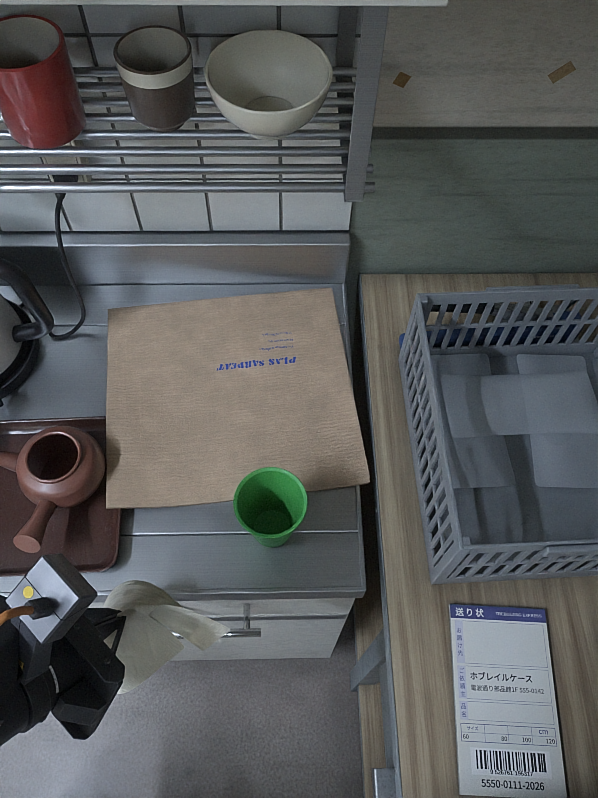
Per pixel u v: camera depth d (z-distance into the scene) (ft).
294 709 4.873
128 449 2.894
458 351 3.160
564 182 2.987
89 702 1.732
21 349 3.094
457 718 2.469
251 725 4.819
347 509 2.861
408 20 2.313
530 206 3.114
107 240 3.156
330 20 2.284
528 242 3.333
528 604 2.687
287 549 2.775
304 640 4.059
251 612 3.246
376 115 2.654
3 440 2.970
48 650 1.583
